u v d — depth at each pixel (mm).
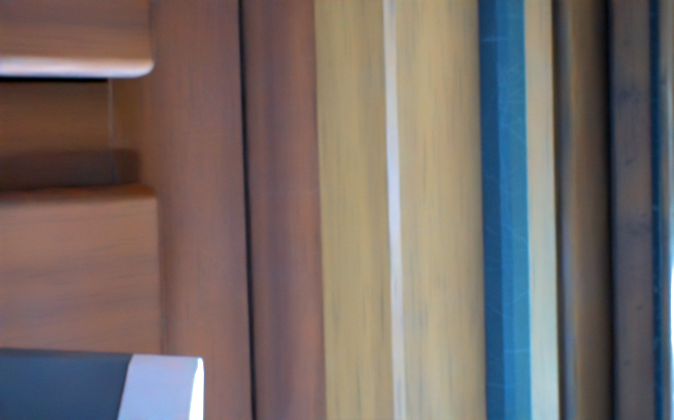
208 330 601
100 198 529
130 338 541
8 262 497
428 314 531
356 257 539
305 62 580
